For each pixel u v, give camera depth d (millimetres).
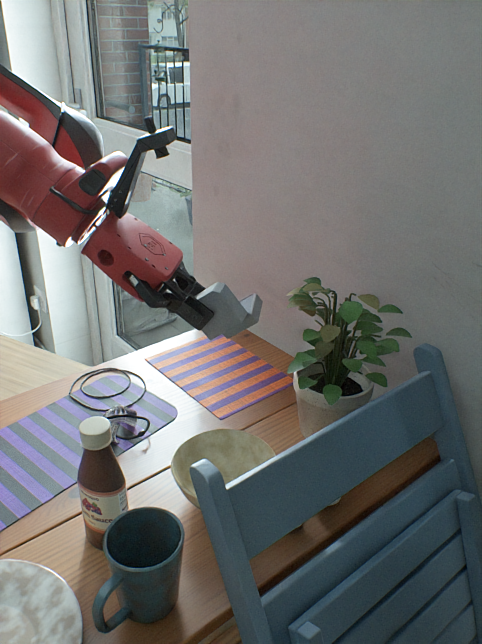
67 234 667
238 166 1057
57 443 834
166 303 685
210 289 711
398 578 691
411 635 709
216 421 888
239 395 948
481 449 821
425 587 724
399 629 706
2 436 846
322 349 775
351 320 729
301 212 965
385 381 761
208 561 660
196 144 1138
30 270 2190
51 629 571
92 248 668
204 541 685
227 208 1119
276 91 929
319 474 650
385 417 721
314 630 584
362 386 844
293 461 630
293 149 937
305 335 749
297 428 877
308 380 761
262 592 641
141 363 1034
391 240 837
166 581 562
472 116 691
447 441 796
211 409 913
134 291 679
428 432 766
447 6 677
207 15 1004
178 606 609
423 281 814
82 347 2312
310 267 986
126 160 679
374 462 703
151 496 748
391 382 917
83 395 940
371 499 750
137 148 638
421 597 720
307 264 990
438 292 800
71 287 2177
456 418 786
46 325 2233
